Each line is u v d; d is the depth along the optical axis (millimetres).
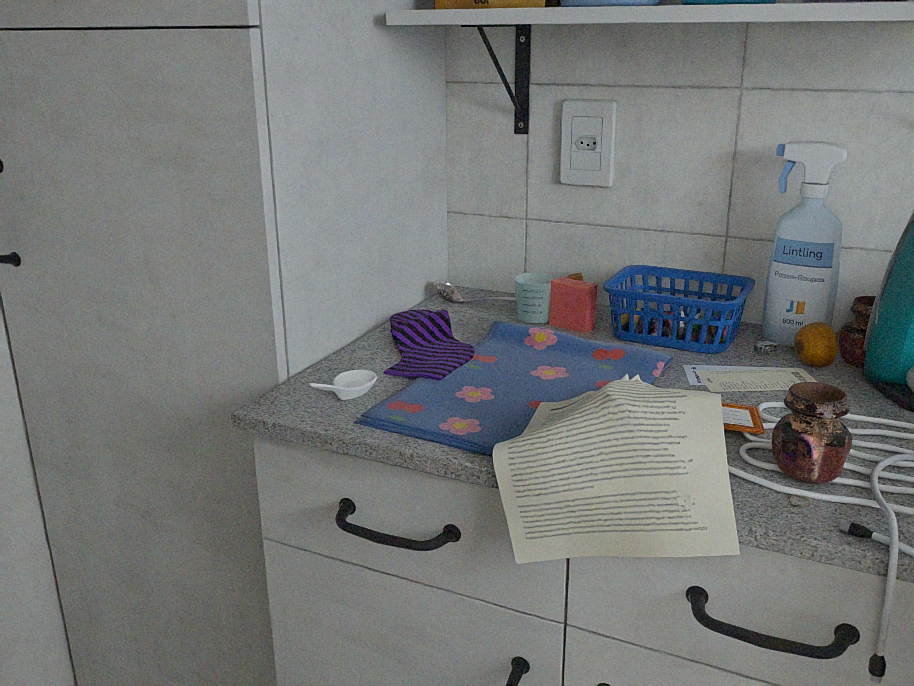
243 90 950
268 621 1210
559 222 1329
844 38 1088
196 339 1099
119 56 1010
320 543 1004
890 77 1080
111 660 1409
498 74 1297
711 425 772
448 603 948
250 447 1118
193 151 1007
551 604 888
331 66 1062
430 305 1340
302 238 1059
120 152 1056
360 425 940
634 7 976
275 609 1075
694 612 784
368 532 908
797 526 744
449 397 997
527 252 1368
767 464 837
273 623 1085
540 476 820
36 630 1397
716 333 1115
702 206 1229
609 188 1279
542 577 882
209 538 1209
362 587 997
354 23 1093
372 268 1219
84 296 1165
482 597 925
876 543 719
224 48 943
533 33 1256
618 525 795
